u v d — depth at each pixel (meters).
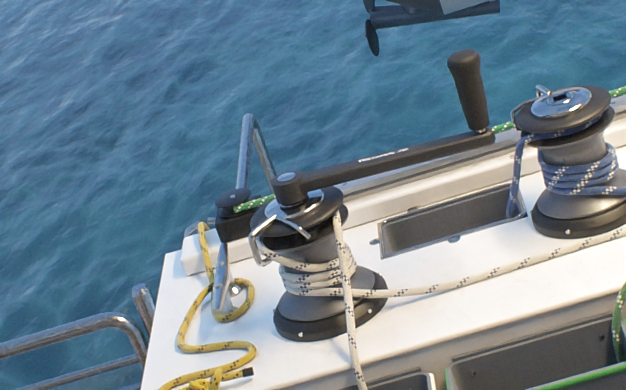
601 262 1.928
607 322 1.874
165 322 2.166
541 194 2.080
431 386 1.865
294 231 1.931
